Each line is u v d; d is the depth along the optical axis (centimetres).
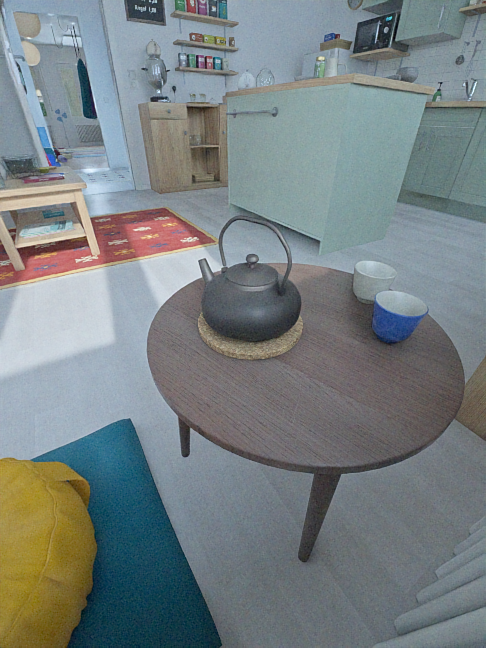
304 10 335.6
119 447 65.9
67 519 39.9
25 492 40.9
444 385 37.7
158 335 46.0
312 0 334.1
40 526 37.5
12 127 258.3
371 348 43.9
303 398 35.8
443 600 26.8
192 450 71.4
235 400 35.4
